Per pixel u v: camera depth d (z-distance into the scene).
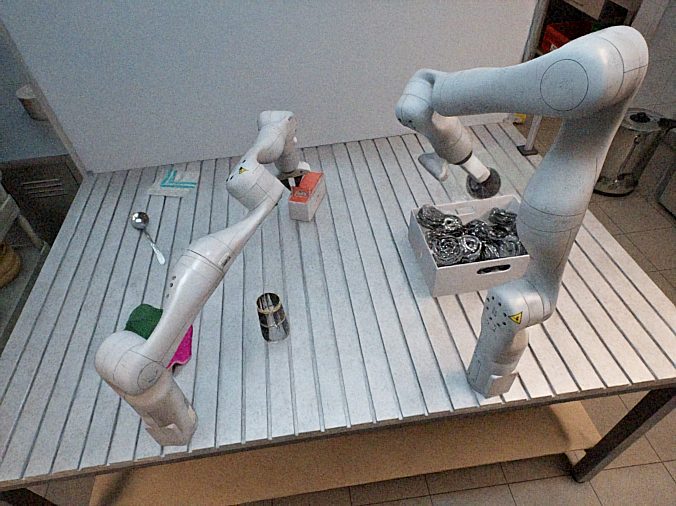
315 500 1.637
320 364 1.077
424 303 1.187
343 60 1.560
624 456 1.677
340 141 1.793
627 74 0.499
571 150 0.605
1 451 0.979
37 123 2.100
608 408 1.809
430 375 1.036
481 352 0.910
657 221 2.557
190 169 1.733
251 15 1.420
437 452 1.502
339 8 1.438
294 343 1.125
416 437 1.542
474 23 1.528
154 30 1.416
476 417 1.578
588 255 1.271
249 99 1.618
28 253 2.034
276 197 0.894
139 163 1.750
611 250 1.278
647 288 1.174
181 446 0.958
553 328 1.105
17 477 0.937
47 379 1.100
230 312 1.211
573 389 0.990
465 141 0.874
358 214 1.470
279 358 1.097
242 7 1.400
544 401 1.006
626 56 0.493
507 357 0.867
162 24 1.406
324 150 1.766
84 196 1.649
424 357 1.071
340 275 1.280
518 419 1.564
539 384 1.003
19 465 0.955
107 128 1.630
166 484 1.490
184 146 1.721
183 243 1.426
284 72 1.563
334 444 1.544
